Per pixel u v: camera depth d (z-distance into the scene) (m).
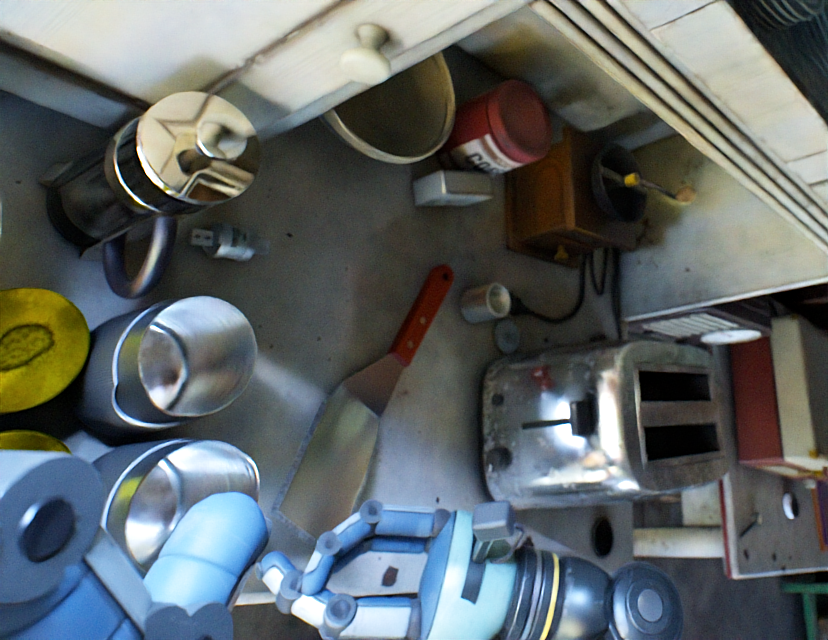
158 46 0.453
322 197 0.688
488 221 0.881
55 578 0.091
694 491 1.443
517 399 0.733
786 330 1.462
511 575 0.476
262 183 0.639
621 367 0.693
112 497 0.410
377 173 0.755
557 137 1.071
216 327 0.504
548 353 0.750
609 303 1.051
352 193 0.720
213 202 0.437
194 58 0.464
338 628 0.428
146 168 0.412
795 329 1.452
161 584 0.130
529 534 0.778
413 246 0.766
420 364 0.725
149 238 0.545
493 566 0.474
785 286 0.922
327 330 0.648
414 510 0.495
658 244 1.071
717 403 0.871
